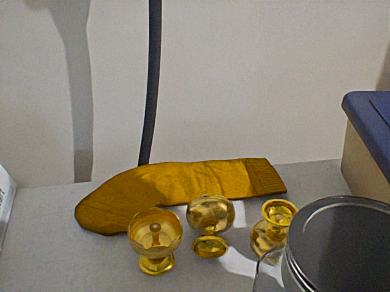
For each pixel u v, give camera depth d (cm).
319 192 49.5
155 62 48.3
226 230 42.1
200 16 52.6
